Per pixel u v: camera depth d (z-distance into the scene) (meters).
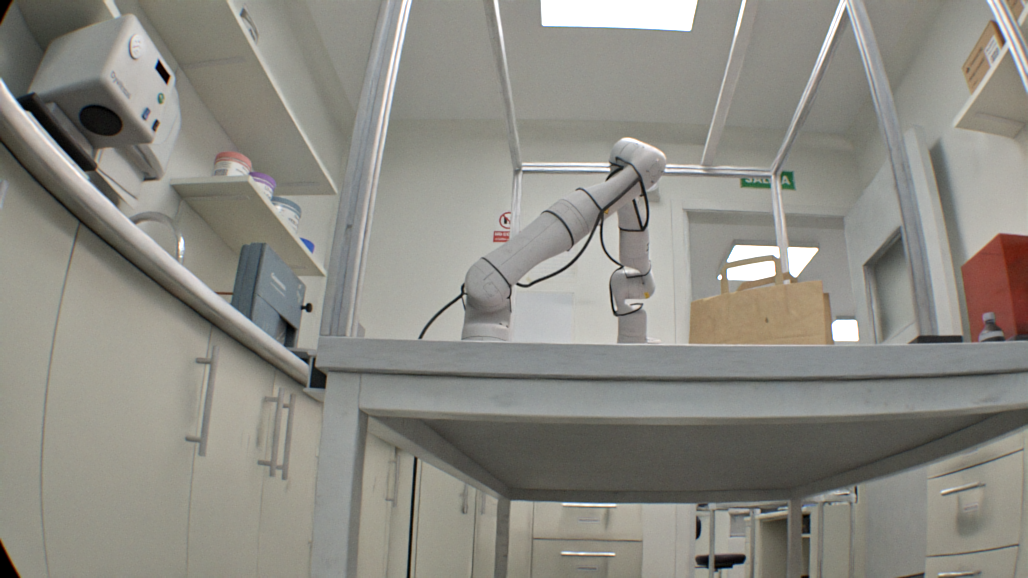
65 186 0.593
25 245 0.557
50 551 0.541
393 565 2.131
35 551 0.504
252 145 2.169
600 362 0.633
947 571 1.256
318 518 0.605
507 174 3.243
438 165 3.274
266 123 2.046
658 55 2.770
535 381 0.641
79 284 0.670
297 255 2.230
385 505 2.096
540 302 2.972
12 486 0.491
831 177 3.190
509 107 2.038
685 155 3.250
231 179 1.755
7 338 0.522
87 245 0.685
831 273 4.876
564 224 1.354
